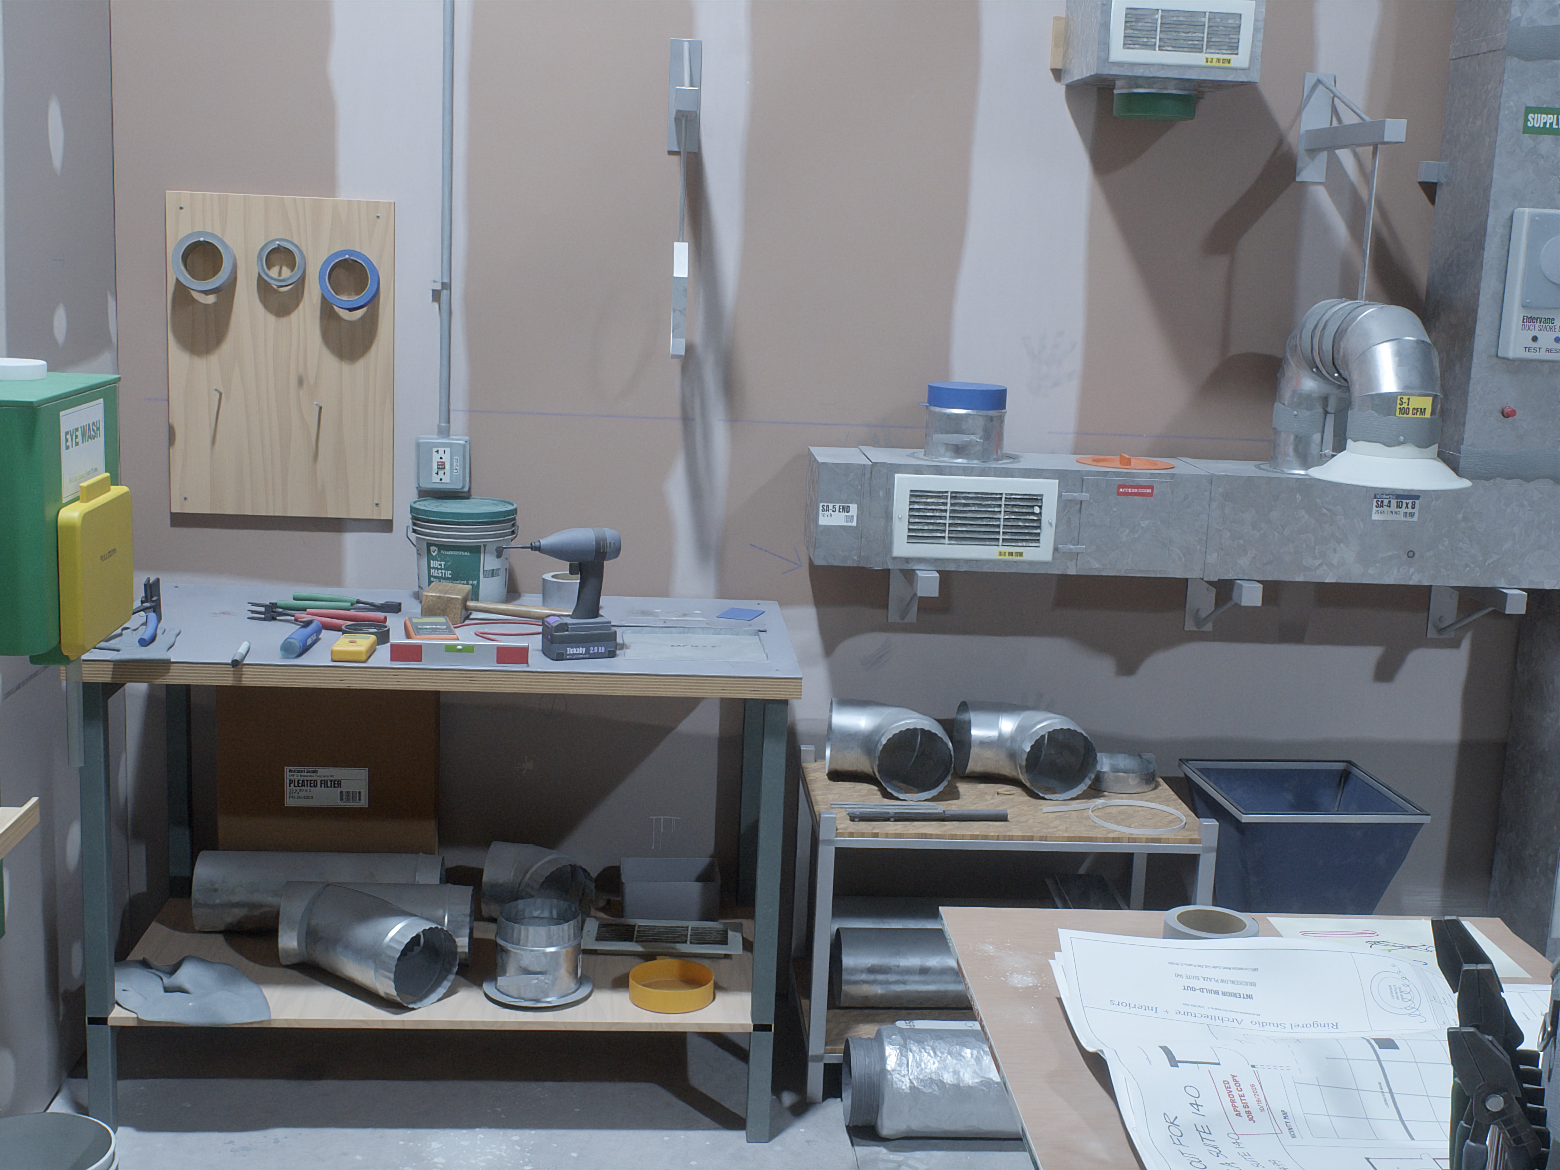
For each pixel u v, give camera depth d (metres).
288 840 3.759
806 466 3.842
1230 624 3.973
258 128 3.639
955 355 3.823
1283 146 3.794
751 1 3.664
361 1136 3.359
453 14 3.626
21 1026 3.234
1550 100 3.533
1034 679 3.962
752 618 3.673
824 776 3.816
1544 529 3.689
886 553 3.599
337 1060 3.654
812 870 4.005
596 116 3.682
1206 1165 1.632
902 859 4.016
